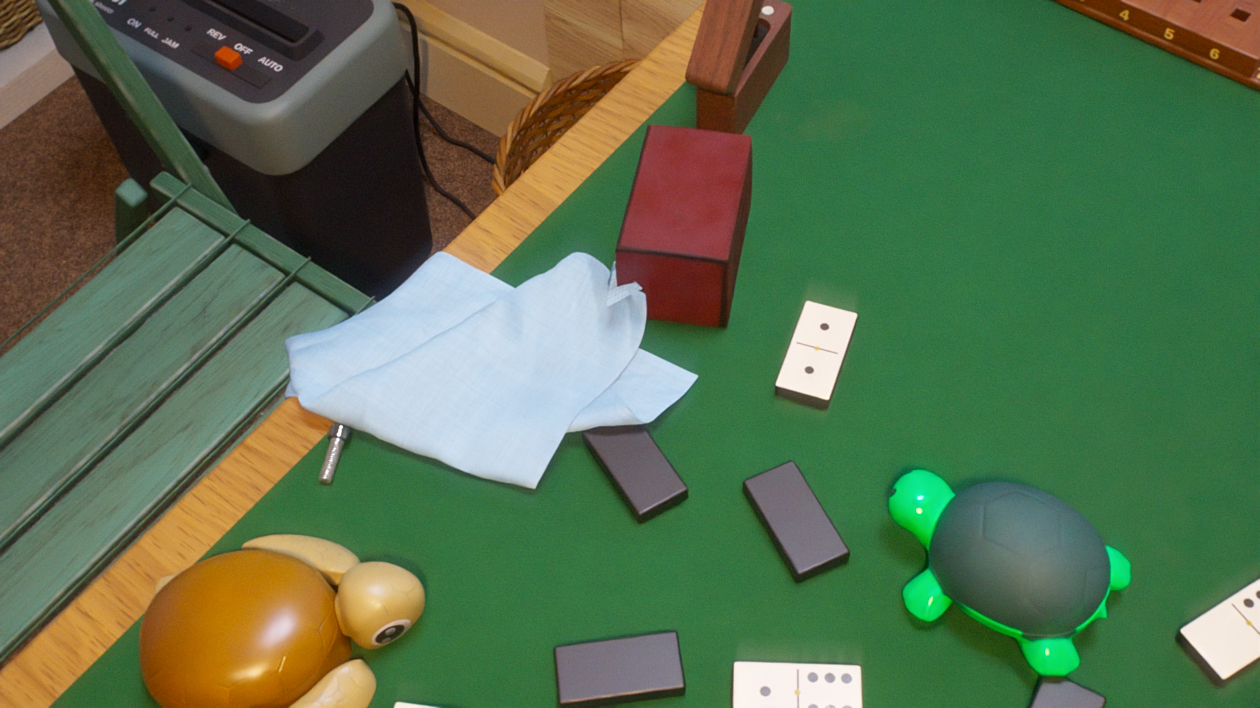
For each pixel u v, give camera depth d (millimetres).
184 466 948
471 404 657
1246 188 723
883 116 760
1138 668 586
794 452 648
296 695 579
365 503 642
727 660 594
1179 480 633
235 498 647
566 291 691
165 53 1344
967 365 671
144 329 1013
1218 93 760
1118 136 746
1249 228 709
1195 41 762
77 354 1003
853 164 742
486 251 721
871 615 603
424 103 1779
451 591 616
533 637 603
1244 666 576
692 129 690
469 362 667
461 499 641
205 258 1038
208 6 1364
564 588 615
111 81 1047
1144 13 770
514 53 1623
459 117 1764
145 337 1009
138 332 1012
